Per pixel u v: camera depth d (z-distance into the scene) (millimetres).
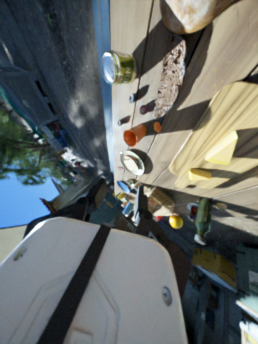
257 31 125
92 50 908
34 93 2176
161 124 323
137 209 93
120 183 1053
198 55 175
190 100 230
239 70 157
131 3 180
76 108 1859
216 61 166
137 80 275
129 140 387
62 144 3798
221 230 1479
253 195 275
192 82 206
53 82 1756
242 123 187
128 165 610
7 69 1911
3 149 5180
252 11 118
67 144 3988
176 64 195
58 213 78
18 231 1372
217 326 3717
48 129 3055
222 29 141
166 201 548
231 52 150
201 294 3433
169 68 206
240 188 287
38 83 2211
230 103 181
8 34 1621
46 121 2698
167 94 244
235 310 3593
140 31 201
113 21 216
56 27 969
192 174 313
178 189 491
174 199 577
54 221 56
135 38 214
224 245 1661
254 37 129
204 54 170
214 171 293
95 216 4349
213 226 1547
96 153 2835
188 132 283
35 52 1486
